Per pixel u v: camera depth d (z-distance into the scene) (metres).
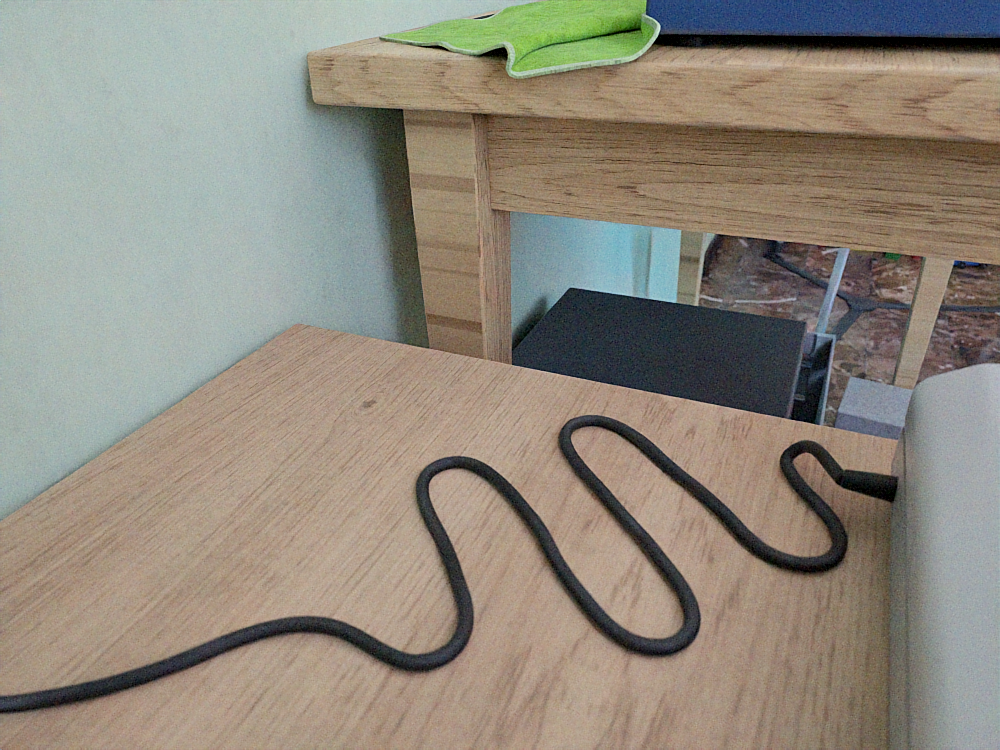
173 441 0.423
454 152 0.543
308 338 0.528
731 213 0.500
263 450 0.412
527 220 0.966
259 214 0.516
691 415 0.427
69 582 0.331
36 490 0.401
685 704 0.268
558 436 0.414
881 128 0.382
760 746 0.253
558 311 1.008
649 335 0.938
